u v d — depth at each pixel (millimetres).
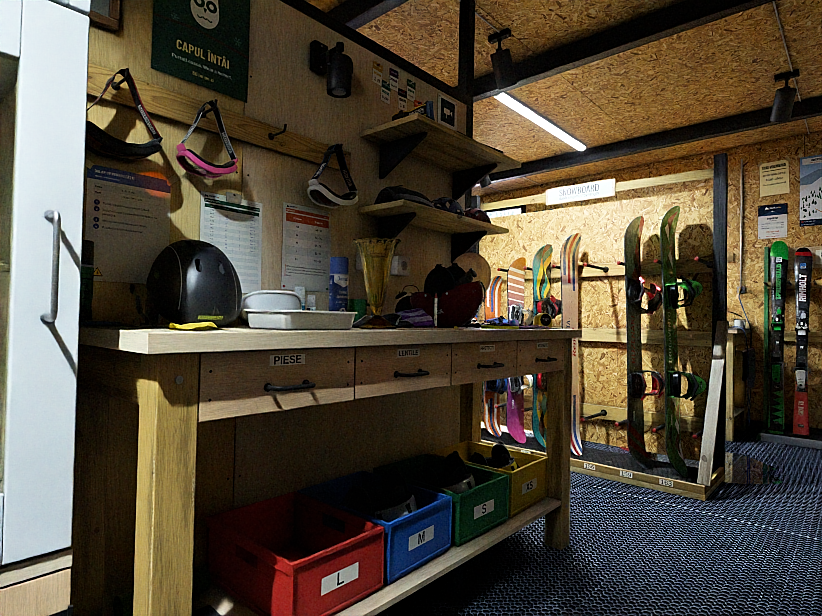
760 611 1679
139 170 1397
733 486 2959
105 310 1335
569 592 1772
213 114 1535
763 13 2702
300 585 1178
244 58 1629
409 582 1418
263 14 1685
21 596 774
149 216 1413
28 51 775
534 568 1926
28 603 781
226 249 1585
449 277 1708
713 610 1673
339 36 1931
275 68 1720
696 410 3220
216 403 965
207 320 1155
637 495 2766
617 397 3544
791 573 1931
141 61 1401
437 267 1710
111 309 1346
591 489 2849
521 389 3724
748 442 4062
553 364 2024
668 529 2317
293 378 1096
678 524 2382
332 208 1907
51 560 803
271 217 1710
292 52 1771
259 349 1000
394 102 2159
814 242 4315
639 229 3375
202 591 1350
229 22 1590
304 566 1187
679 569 1942
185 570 922
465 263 2141
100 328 991
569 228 3811
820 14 2707
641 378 3131
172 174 1464
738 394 4532
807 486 2980
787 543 2201
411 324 1467
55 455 802
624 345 3523
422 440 2302
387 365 1314
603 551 2094
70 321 817
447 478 1792
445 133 1950
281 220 1739
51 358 798
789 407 4394
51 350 798
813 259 4284
